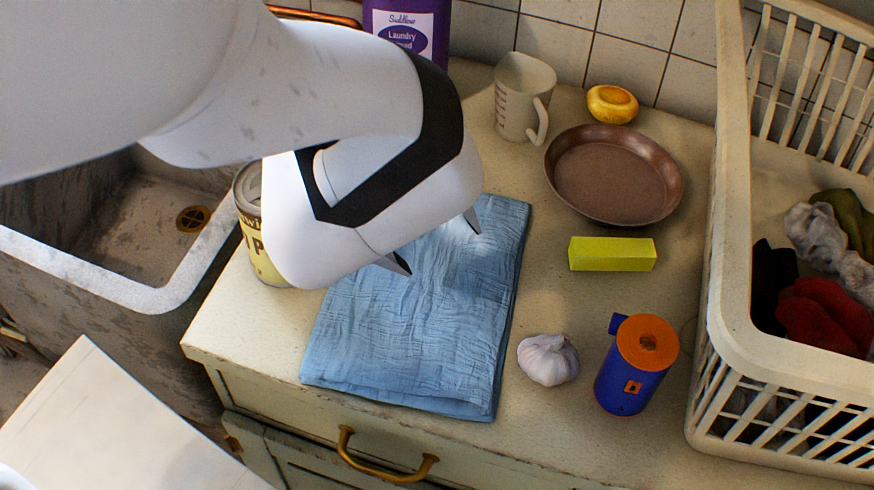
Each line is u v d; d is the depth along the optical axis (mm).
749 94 828
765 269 745
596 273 779
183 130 270
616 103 902
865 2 720
